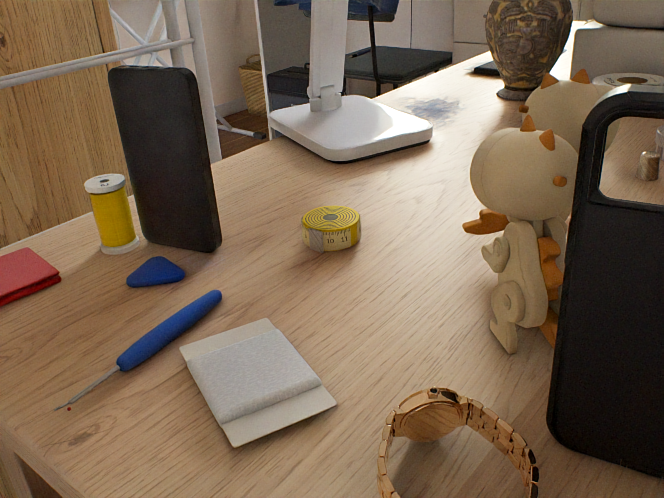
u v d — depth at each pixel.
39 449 0.308
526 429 0.298
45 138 0.762
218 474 0.286
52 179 0.782
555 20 0.710
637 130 0.652
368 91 3.307
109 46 0.795
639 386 0.251
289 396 0.321
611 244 0.232
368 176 0.589
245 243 0.485
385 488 0.251
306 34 3.010
